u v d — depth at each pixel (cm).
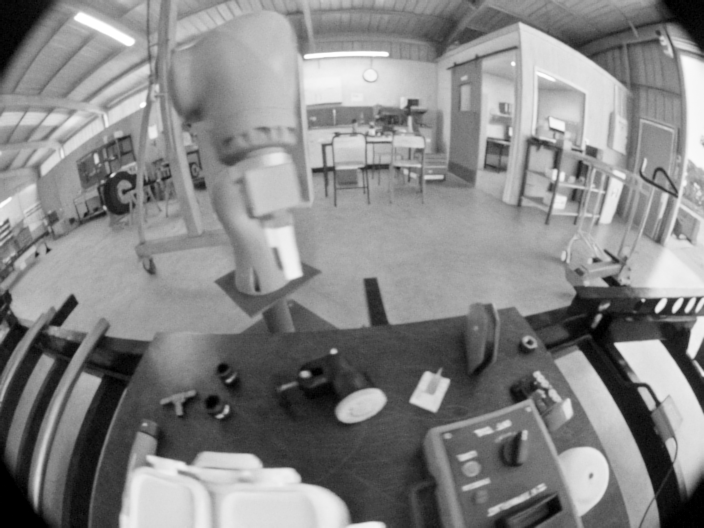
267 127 21.1
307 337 45.3
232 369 35.1
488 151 501.4
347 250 192.0
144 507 6.9
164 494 8.7
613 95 179.5
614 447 43.7
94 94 249.7
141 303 139.4
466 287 147.0
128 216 370.7
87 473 18.3
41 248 336.2
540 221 241.2
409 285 151.8
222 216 70.3
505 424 21.0
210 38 14.9
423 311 131.5
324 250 193.5
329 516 9.9
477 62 260.4
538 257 173.8
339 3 264.5
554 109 388.1
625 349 82.8
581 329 50.0
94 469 21.7
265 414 31.6
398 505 20.2
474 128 322.1
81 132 338.2
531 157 249.2
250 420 30.4
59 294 143.3
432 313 129.8
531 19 215.8
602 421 56.9
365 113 452.1
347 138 241.7
